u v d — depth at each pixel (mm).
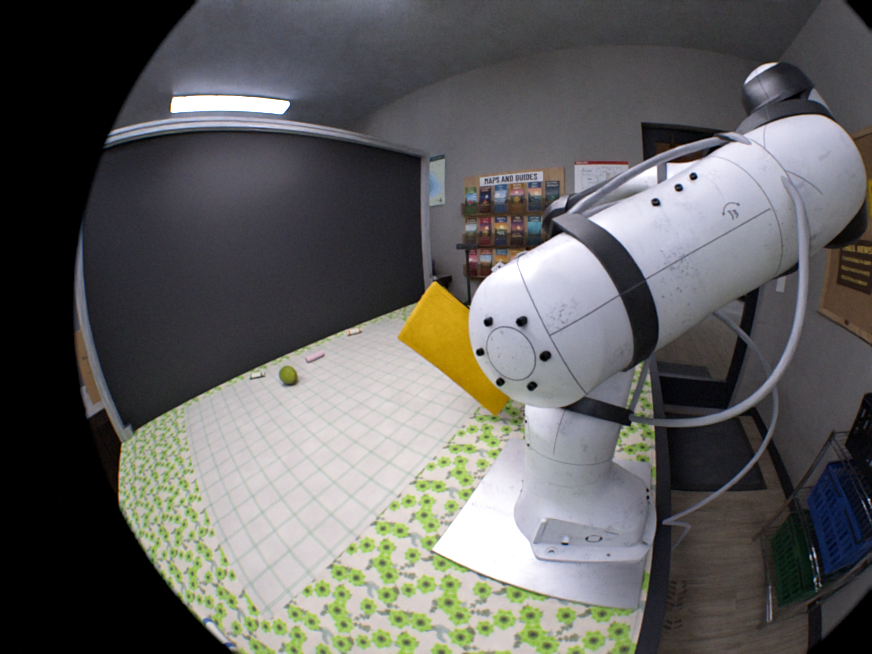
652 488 371
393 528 295
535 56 1462
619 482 287
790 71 88
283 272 798
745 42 698
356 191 1078
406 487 382
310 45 792
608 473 275
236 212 553
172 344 344
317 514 276
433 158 2012
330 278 1027
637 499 278
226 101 753
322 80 1261
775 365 1339
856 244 538
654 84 1248
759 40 604
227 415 415
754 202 115
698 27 774
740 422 1492
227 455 299
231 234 553
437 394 672
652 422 213
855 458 280
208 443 295
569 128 1571
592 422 237
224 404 451
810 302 984
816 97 84
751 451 1193
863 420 300
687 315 155
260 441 384
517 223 1866
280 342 804
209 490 190
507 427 564
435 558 258
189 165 304
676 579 604
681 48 1053
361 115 2136
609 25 1016
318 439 451
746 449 1224
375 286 1294
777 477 919
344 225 1055
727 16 556
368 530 280
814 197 89
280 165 676
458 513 336
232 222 546
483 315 154
